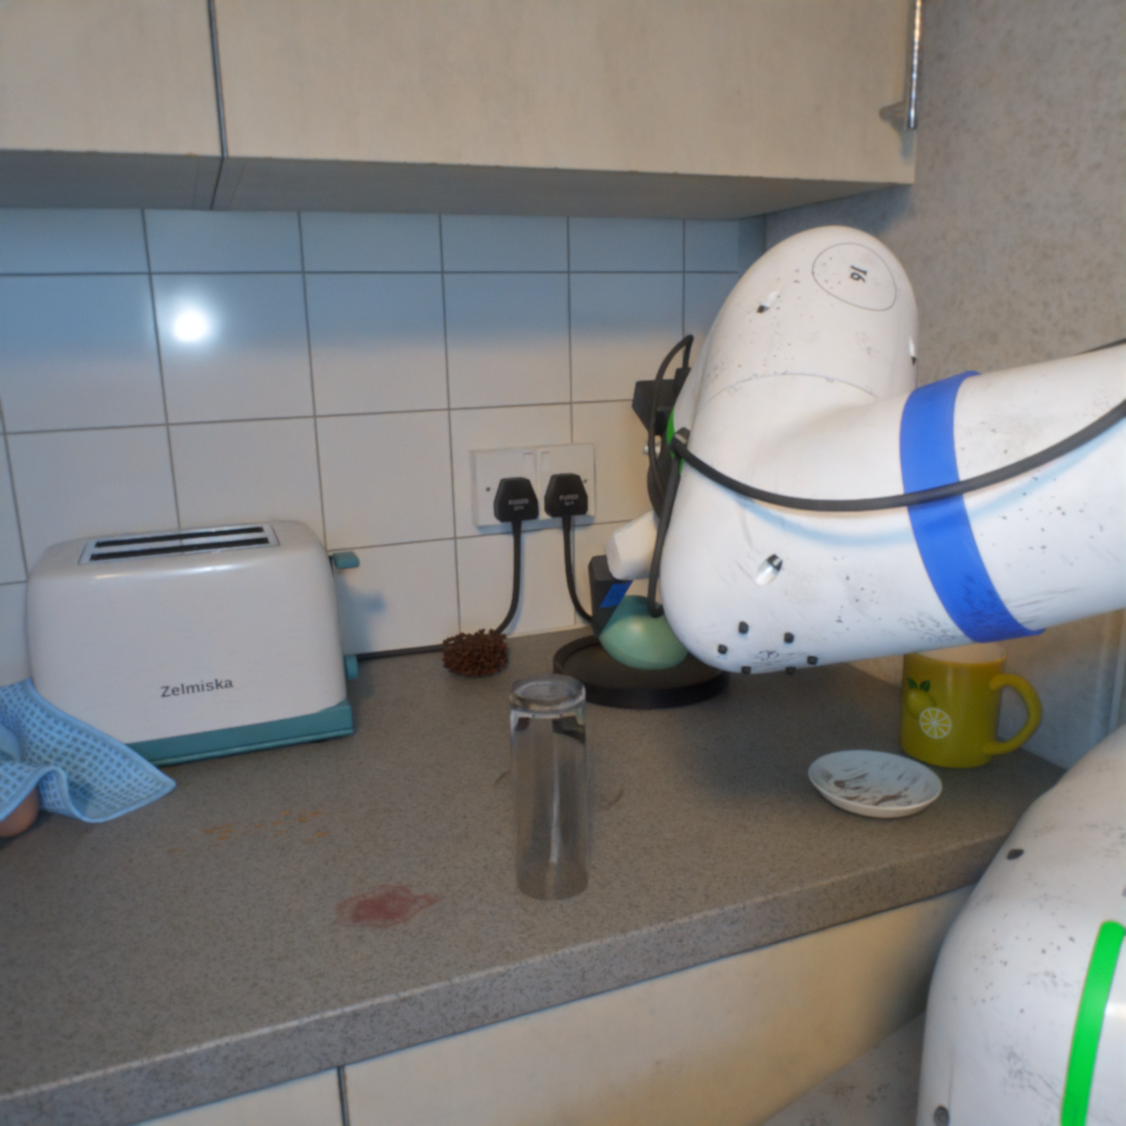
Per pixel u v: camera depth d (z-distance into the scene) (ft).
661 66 2.466
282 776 2.657
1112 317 2.382
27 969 1.854
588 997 2.019
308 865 2.206
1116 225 2.343
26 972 1.845
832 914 2.126
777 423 1.318
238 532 3.016
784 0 2.548
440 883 2.123
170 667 2.625
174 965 1.860
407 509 3.565
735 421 1.360
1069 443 0.950
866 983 2.321
